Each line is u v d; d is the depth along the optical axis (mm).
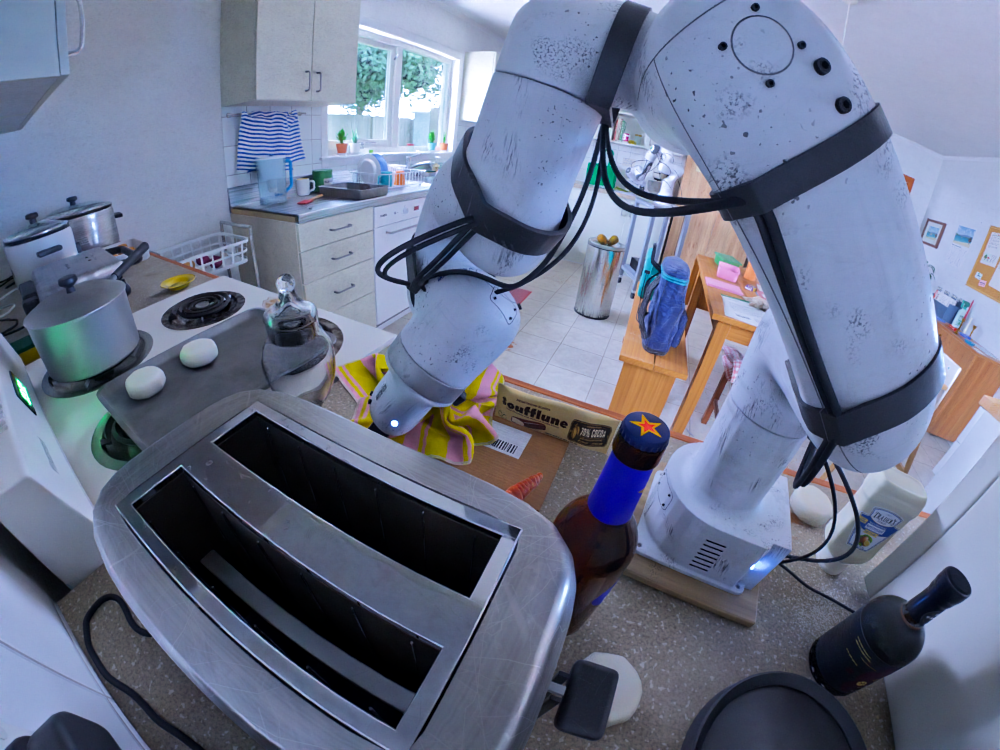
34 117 694
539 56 182
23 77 290
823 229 108
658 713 223
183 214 1453
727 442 291
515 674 114
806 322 124
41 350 378
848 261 109
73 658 152
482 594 140
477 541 176
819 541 366
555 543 165
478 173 230
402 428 330
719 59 97
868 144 88
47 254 663
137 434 369
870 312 113
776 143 102
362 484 195
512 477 433
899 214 96
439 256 270
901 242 99
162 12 929
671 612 303
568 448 490
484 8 2509
